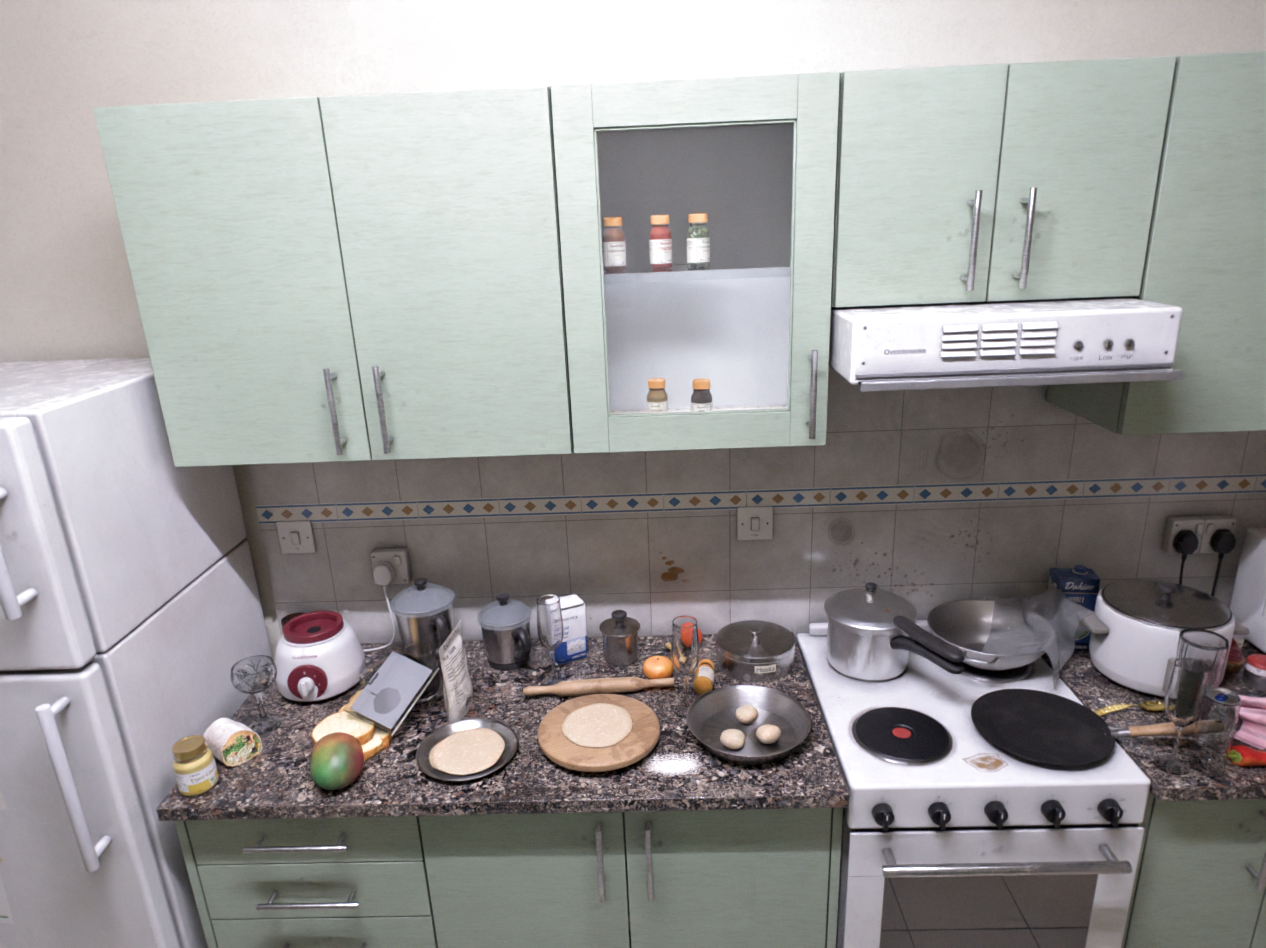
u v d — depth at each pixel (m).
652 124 1.427
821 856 1.606
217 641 1.863
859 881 1.586
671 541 2.025
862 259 1.492
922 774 1.548
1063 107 1.405
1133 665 1.747
